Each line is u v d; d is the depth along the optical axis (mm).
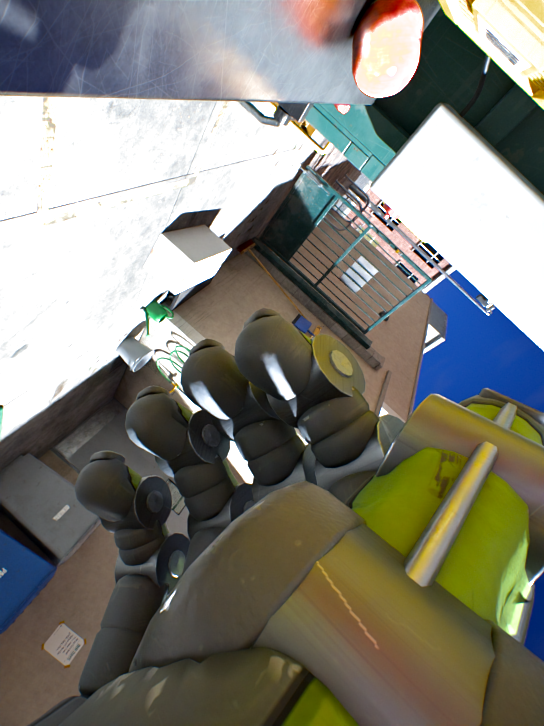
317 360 65
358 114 785
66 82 107
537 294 608
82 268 1822
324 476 69
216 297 3860
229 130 2009
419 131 558
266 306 4237
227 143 2105
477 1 191
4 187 1114
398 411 5181
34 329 1872
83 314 2215
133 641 74
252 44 166
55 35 95
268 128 2424
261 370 65
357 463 64
